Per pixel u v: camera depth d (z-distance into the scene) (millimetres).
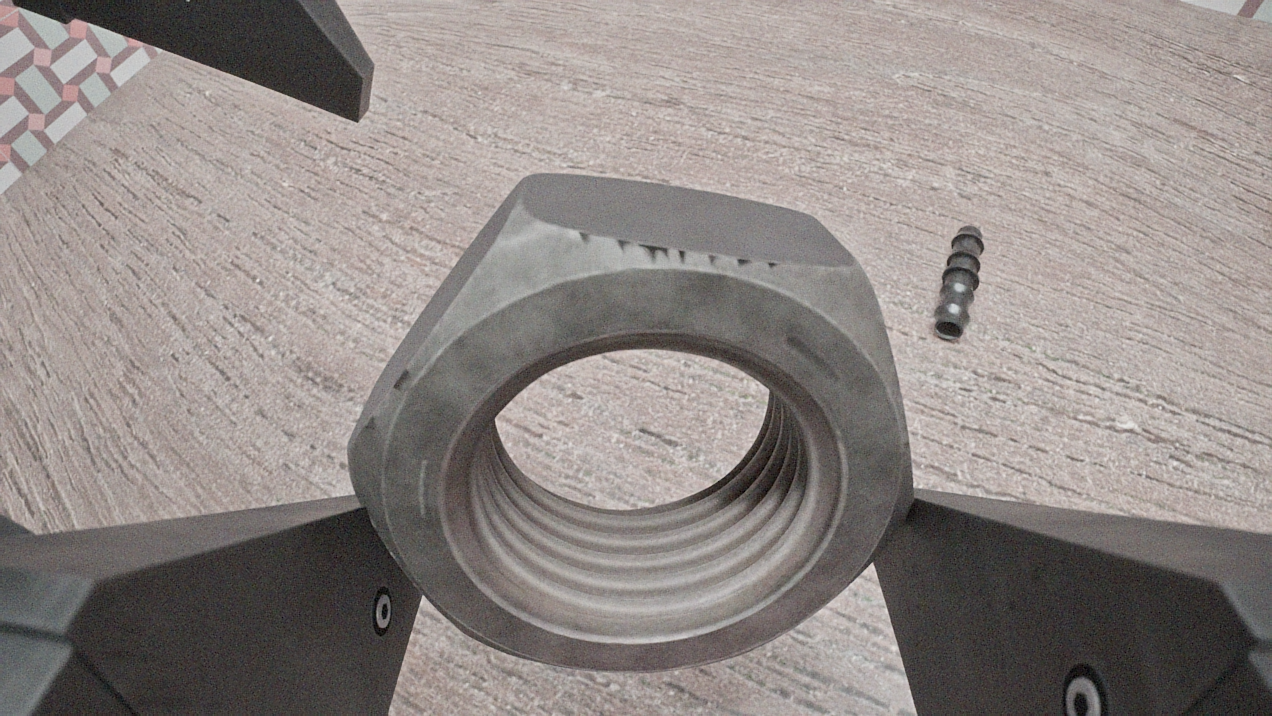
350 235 367
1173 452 234
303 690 75
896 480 98
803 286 83
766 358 87
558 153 378
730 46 416
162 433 311
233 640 61
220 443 302
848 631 222
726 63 406
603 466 270
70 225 437
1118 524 67
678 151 365
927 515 100
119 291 379
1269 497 215
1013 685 69
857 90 377
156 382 331
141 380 333
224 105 483
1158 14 402
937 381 269
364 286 343
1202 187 306
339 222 375
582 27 453
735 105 381
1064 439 246
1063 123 344
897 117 360
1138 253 289
